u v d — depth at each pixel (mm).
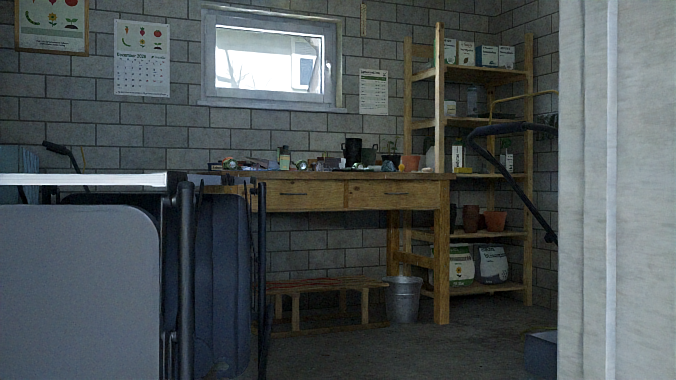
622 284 546
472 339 3099
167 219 1194
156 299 586
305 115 3803
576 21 597
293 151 3773
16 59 3174
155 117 3450
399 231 3972
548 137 3740
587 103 568
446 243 3424
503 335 3181
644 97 525
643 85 526
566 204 609
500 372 2561
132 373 589
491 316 3632
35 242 589
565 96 610
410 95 4041
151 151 3443
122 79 3377
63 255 589
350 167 3238
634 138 534
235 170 2942
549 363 1989
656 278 514
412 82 4072
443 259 3417
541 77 3916
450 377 2494
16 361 590
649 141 520
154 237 586
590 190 565
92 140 3321
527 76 3926
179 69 3500
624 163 544
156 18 3448
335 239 3889
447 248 3427
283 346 2958
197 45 3538
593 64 562
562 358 614
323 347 2942
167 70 3472
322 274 3856
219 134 3593
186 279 591
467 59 3881
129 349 589
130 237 588
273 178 2994
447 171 4214
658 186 512
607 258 548
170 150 3483
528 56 3928
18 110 3180
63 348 589
